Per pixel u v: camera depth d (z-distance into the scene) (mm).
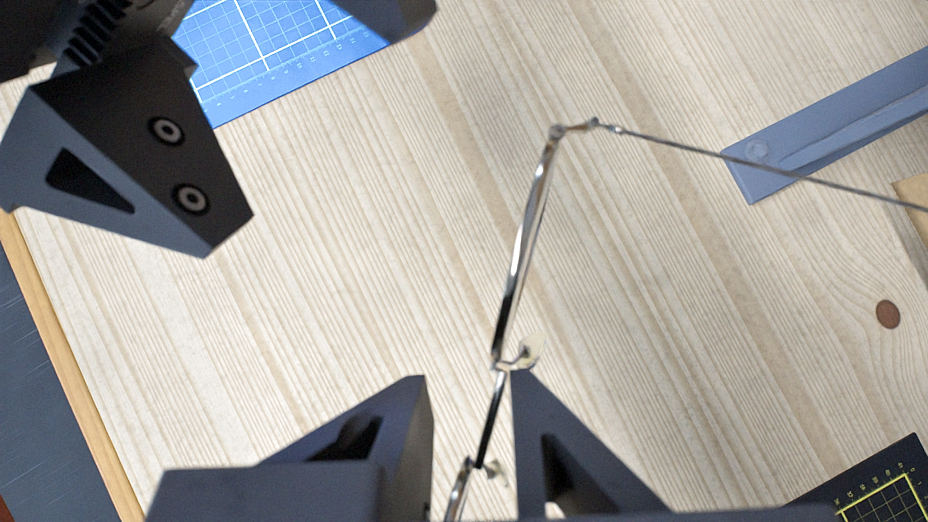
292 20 435
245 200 139
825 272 426
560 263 423
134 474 404
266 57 432
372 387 413
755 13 445
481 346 417
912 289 426
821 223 430
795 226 429
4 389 970
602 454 111
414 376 130
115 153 122
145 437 407
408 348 416
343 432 111
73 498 955
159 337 414
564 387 415
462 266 422
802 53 442
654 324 420
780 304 423
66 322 413
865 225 430
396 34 96
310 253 421
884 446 415
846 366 420
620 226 427
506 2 442
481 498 407
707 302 423
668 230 427
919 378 420
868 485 409
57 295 415
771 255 427
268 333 415
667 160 432
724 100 437
